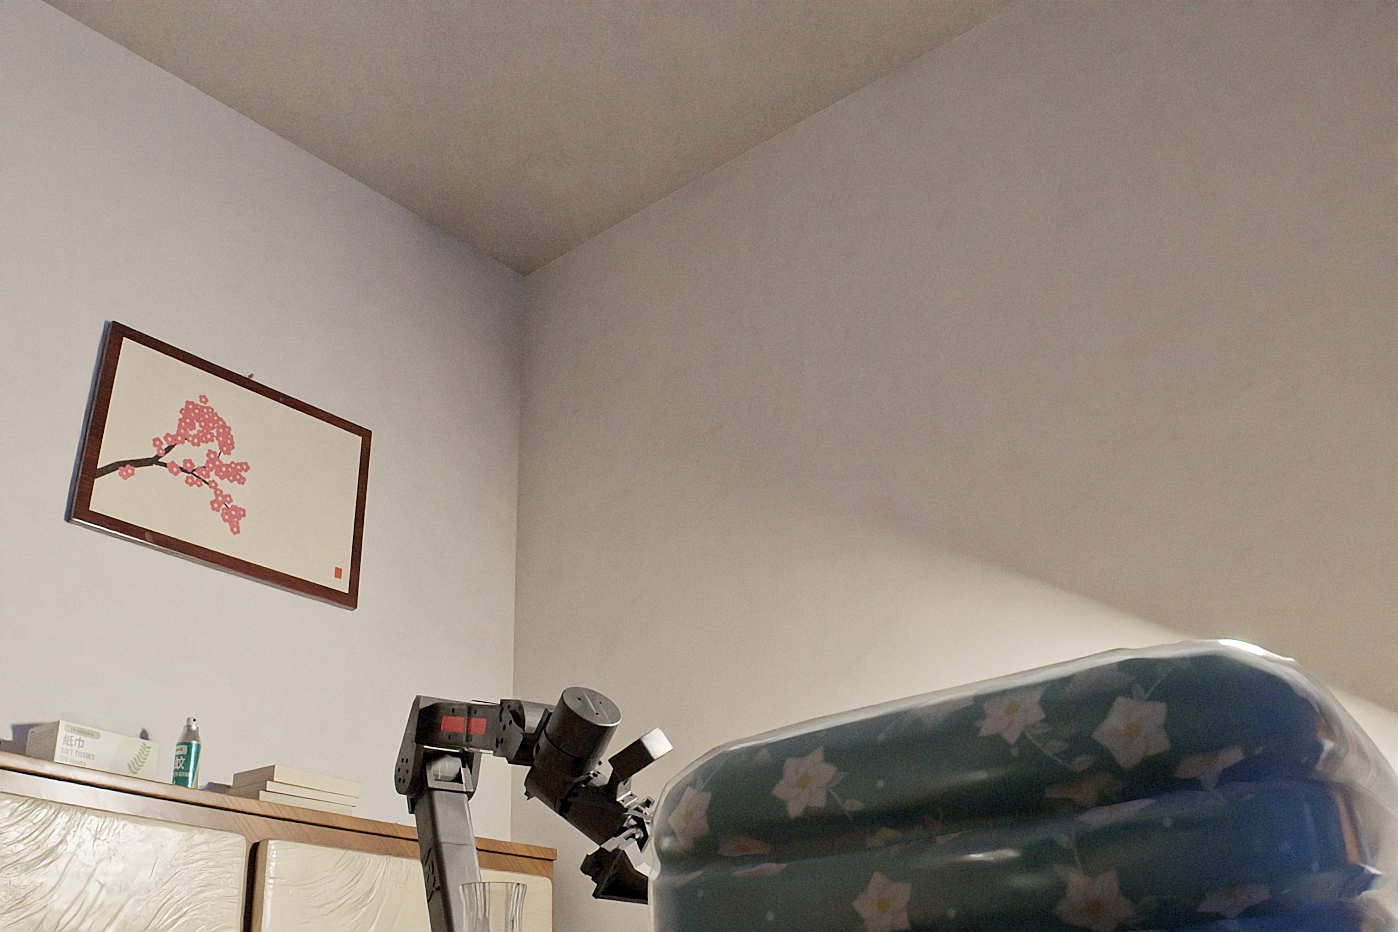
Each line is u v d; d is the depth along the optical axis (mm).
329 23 2612
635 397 3022
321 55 2696
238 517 2476
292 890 2058
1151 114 2326
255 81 2753
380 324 2999
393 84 2793
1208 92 2257
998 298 2423
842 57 2779
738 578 2619
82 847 1795
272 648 2467
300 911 2056
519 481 3206
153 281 2511
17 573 2089
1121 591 2057
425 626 2809
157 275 2524
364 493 2763
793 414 2672
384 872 2219
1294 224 2060
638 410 2999
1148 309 2198
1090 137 2403
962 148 2610
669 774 2561
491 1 2586
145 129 2608
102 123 2521
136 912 1827
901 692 2271
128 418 2342
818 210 2829
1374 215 1968
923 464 2410
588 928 2560
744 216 2986
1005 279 2427
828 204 2815
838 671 2377
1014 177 2494
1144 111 2338
